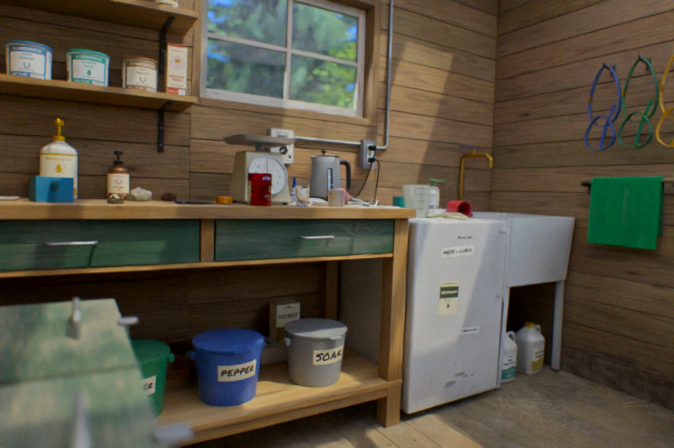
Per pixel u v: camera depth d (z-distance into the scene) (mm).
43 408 458
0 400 469
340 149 2314
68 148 1554
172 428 424
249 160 1706
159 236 1315
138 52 1795
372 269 2065
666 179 1953
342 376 1846
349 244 1658
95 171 1748
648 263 2092
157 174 1869
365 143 2339
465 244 1948
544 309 2577
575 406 2038
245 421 1499
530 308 2658
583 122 2367
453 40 2660
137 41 1789
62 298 1718
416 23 2509
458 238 1923
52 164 1522
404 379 1869
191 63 1906
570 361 2436
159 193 1879
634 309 2147
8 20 1560
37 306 846
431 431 1800
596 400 2103
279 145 1815
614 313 2231
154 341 1573
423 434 1776
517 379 2344
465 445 1699
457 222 1916
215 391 1535
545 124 2564
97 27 1711
